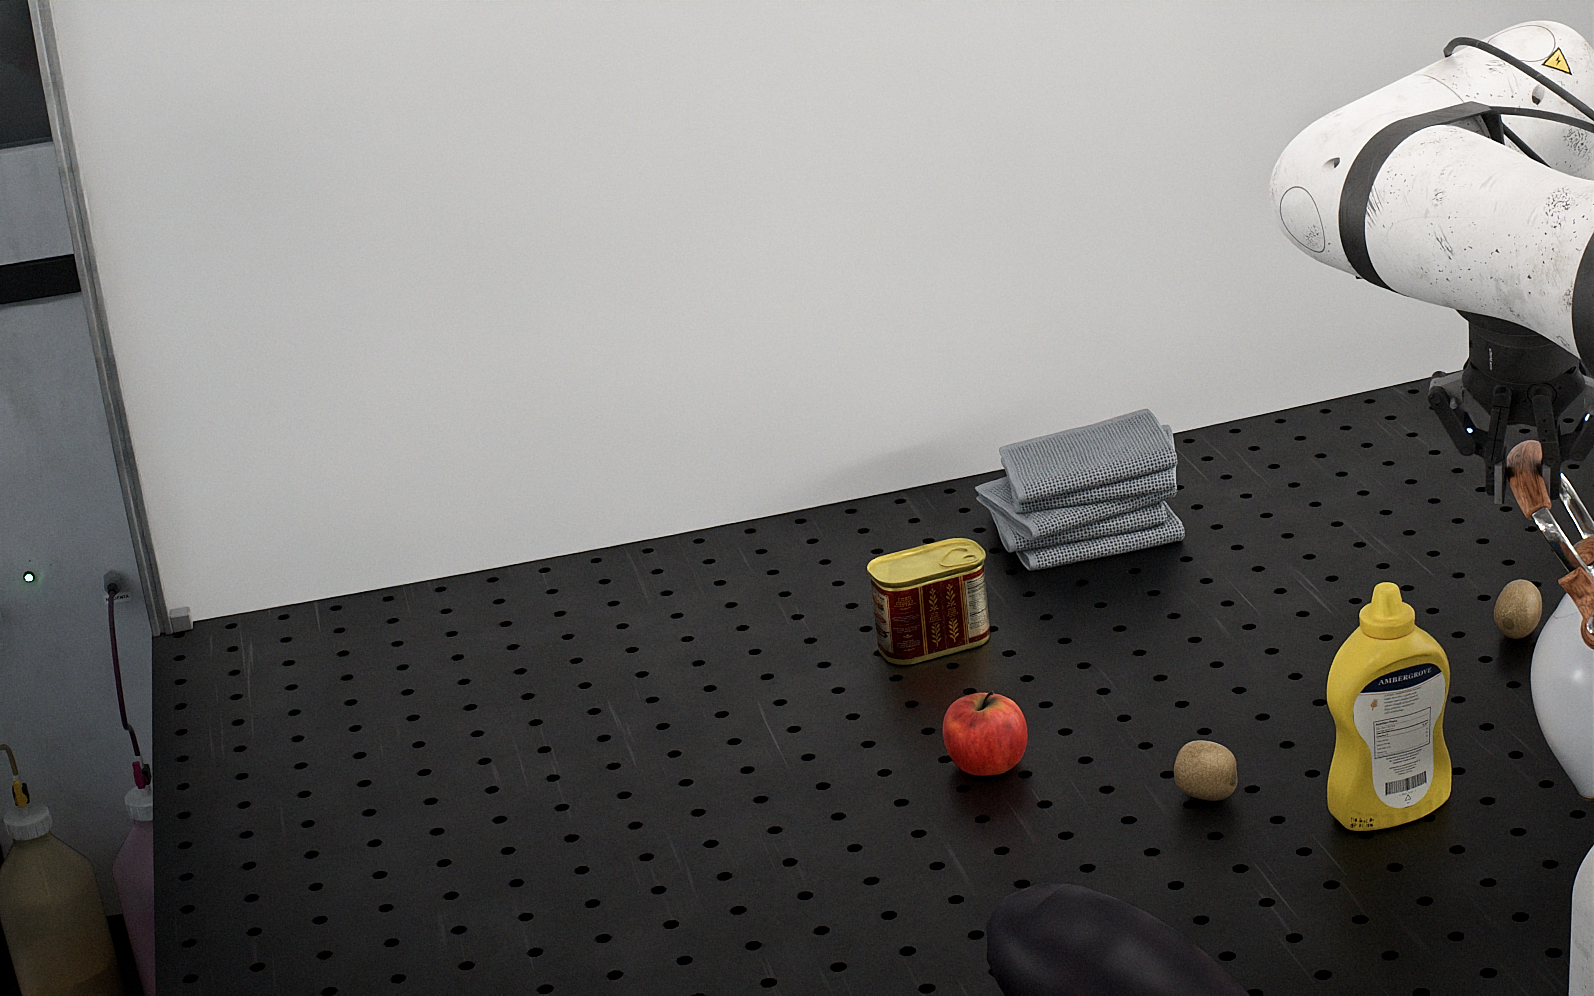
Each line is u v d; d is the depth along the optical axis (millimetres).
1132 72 2493
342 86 2307
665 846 1923
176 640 2345
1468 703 1994
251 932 1851
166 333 2316
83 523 2644
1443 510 2343
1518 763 1895
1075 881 1817
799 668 2188
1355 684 1800
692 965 1761
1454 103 1513
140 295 2302
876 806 1951
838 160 2438
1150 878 1809
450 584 2418
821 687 2150
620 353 2428
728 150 2410
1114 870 1825
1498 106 1485
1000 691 2110
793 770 2018
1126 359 2560
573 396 2426
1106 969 1534
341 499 2392
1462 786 1875
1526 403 1678
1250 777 1929
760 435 2481
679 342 2440
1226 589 2244
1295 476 2457
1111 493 2314
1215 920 1746
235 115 2288
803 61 2408
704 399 2459
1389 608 1804
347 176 2326
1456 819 1831
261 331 2338
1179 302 2561
